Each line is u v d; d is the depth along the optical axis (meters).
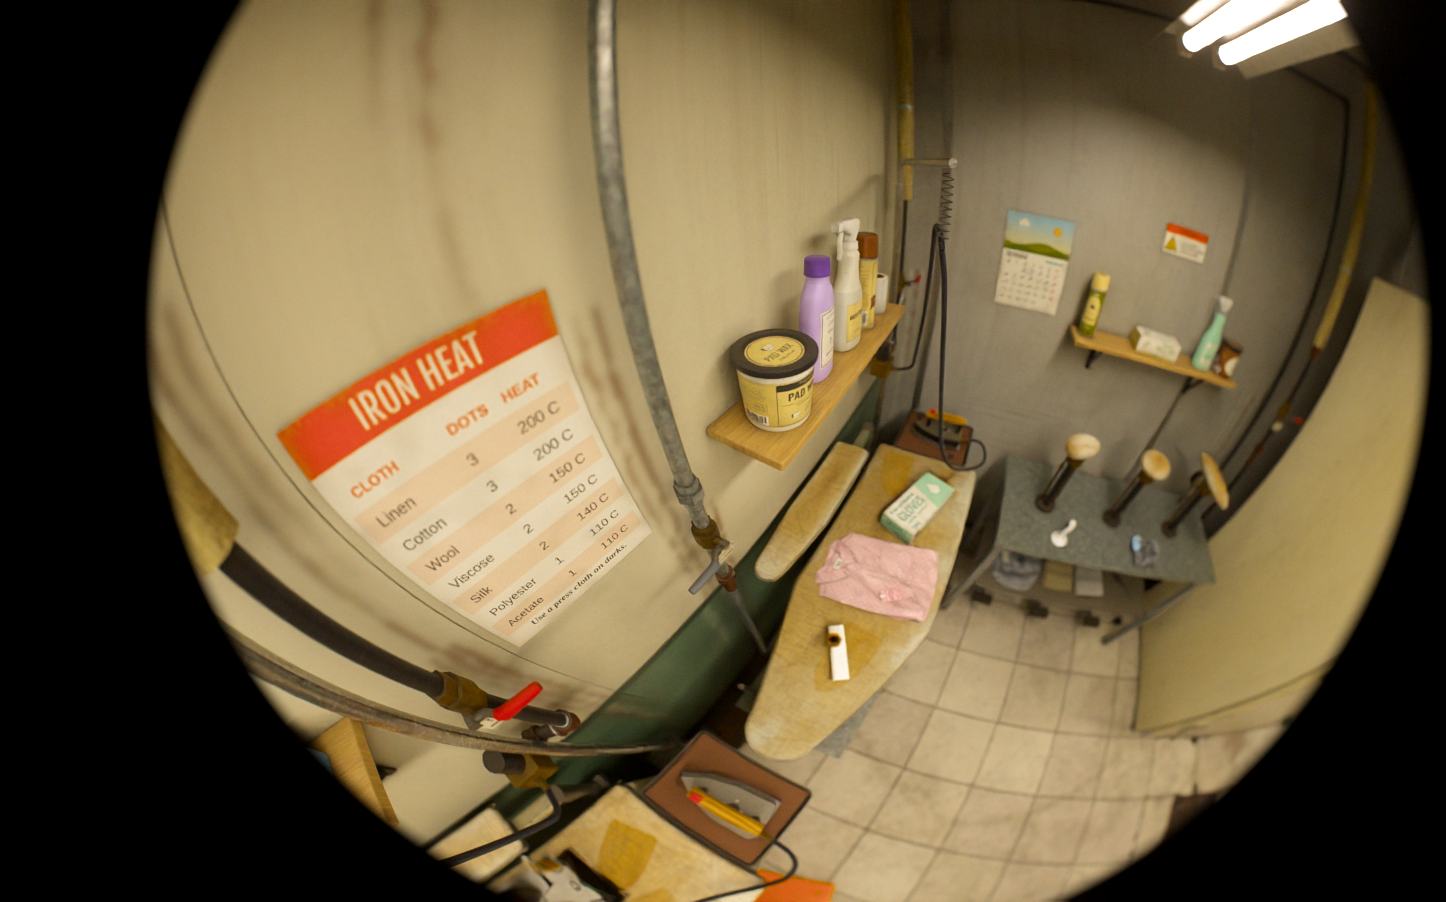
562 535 0.327
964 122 0.984
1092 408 1.095
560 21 0.197
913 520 0.886
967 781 0.449
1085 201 0.861
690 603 0.614
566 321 0.313
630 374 0.402
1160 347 0.766
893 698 0.907
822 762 0.657
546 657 0.289
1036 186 0.944
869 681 0.522
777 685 0.527
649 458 0.454
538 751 0.157
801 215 0.664
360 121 0.092
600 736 0.364
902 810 0.393
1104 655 0.745
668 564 0.528
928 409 1.563
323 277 0.098
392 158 0.127
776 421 0.526
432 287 0.187
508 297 0.253
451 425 0.210
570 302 0.313
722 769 0.327
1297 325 0.370
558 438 0.318
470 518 0.223
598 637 0.384
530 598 0.278
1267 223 0.399
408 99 0.119
